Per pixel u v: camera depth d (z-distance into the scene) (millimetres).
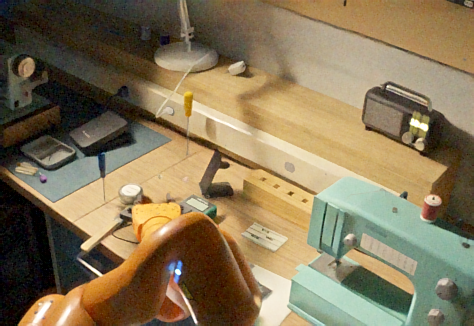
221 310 805
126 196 1654
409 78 1634
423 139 1538
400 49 1617
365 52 1691
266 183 1688
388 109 1583
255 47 1935
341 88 1791
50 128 1978
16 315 2453
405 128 1571
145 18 2201
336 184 1296
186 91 1908
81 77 2170
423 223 1184
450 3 1455
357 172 1614
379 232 1189
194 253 812
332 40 1744
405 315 1259
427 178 1492
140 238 1252
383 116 1602
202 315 813
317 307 1318
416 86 1630
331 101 1799
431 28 1517
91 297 848
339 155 1631
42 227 2938
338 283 1339
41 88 2210
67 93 2185
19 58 1810
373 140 1629
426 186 1493
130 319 823
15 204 2097
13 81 1854
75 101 2137
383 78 1687
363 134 1652
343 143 1608
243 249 1551
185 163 1856
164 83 1959
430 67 1581
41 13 2306
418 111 1538
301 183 1717
